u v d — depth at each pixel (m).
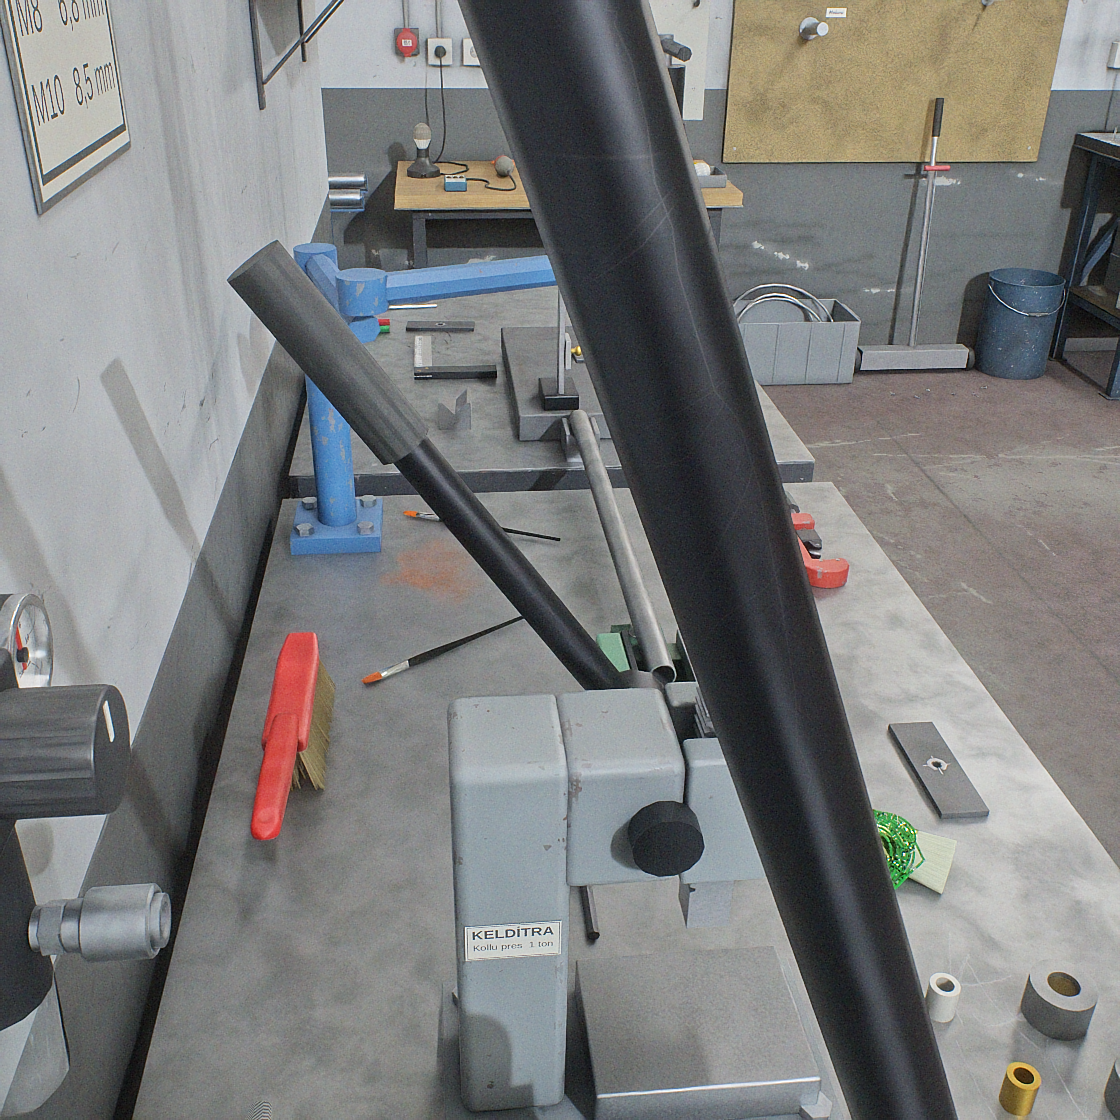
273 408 1.485
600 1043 0.676
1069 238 4.504
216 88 1.165
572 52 0.133
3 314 0.568
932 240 4.452
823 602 1.225
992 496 3.487
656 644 1.045
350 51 3.930
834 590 1.248
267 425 1.428
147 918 0.407
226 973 0.780
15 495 0.575
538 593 0.599
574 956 0.797
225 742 1.001
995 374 4.436
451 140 4.099
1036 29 4.105
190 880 0.855
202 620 1.006
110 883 0.710
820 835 0.195
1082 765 2.356
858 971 0.212
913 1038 0.225
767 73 4.082
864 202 4.355
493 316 2.118
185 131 1.009
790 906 0.208
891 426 3.975
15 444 0.578
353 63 3.948
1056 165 4.363
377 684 1.081
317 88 2.240
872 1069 0.227
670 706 0.603
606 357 0.155
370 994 0.766
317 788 0.949
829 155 4.239
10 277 0.579
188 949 0.798
